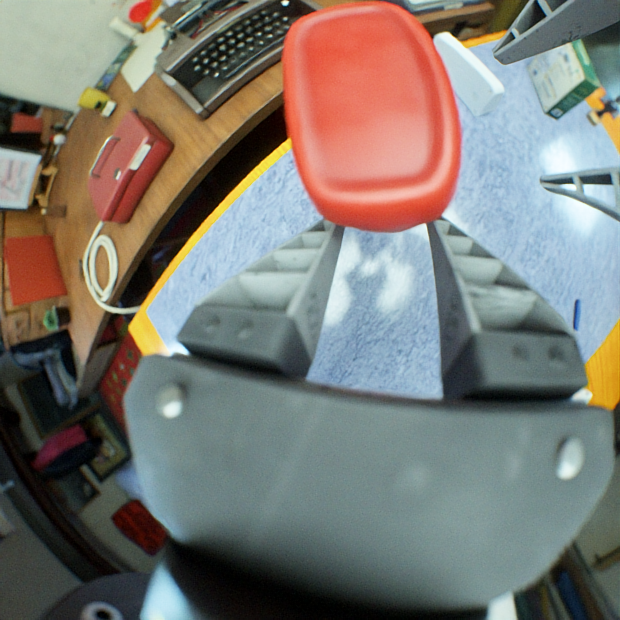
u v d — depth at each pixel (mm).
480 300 52
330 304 334
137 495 1420
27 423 1071
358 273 315
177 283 399
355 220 58
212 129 304
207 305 68
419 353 313
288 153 303
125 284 450
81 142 413
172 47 188
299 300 58
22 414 1059
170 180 343
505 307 51
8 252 323
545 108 149
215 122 300
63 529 562
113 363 1685
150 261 839
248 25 187
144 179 332
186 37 179
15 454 588
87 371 1359
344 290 324
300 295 59
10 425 821
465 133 229
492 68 167
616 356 186
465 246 71
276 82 262
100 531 1055
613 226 153
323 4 187
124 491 1677
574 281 217
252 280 73
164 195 352
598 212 166
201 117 288
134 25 231
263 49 217
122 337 1554
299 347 60
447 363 56
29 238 423
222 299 72
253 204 333
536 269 240
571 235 204
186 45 185
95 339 522
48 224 542
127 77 323
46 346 1031
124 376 1664
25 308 622
